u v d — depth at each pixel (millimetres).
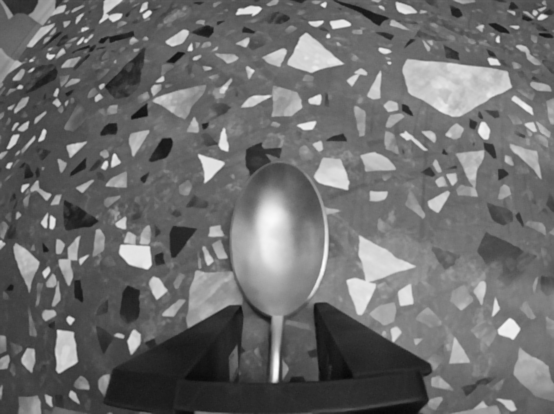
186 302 175
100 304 179
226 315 131
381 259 171
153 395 59
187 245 187
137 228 195
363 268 170
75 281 187
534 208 167
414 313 158
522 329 143
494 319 148
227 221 190
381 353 73
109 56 267
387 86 213
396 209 180
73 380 162
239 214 174
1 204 220
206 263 182
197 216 193
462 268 162
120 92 243
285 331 163
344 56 228
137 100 236
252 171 200
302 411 52
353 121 205
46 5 324
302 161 198
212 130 215
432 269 165
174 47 255
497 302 151
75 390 160
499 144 187
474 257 163
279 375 132
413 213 178
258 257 174
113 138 225
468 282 159
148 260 186
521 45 221
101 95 246
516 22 232
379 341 83
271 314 151
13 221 212
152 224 195
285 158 200
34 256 197
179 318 172
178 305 175
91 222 201
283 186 182
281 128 209
